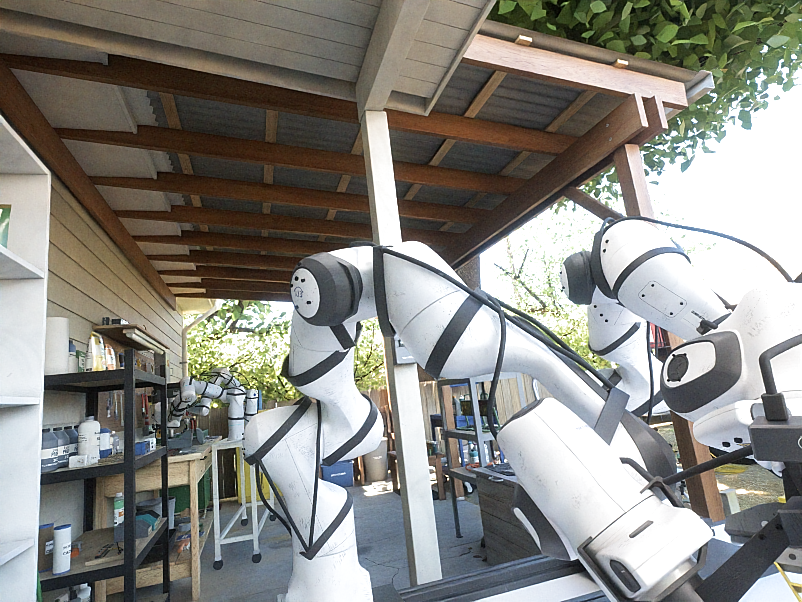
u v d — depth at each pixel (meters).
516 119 2.770
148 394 4.171
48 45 1.999
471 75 2.378
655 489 0.471
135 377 2.241
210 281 5.940
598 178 8.110
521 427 0.441
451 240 4.461
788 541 0.300
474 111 2.629
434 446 4.876
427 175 3.189
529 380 7.659
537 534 0.449
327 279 0.593
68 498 2.601
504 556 2.703
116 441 3.001
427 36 1.722
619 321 0.932
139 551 2.186
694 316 0.638
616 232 0.749
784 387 0.396
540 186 3.000
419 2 1.362
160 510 3.555
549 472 0.410
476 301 0.553
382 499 5.055
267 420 0.784
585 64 2.236
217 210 3.863
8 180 1.439
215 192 3.311
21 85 2.147
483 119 2.740
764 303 0.450
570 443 0.414
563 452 0.411
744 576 0.323
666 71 2.372
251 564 3.461
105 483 2.926
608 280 0.724
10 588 1.229
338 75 1.929
